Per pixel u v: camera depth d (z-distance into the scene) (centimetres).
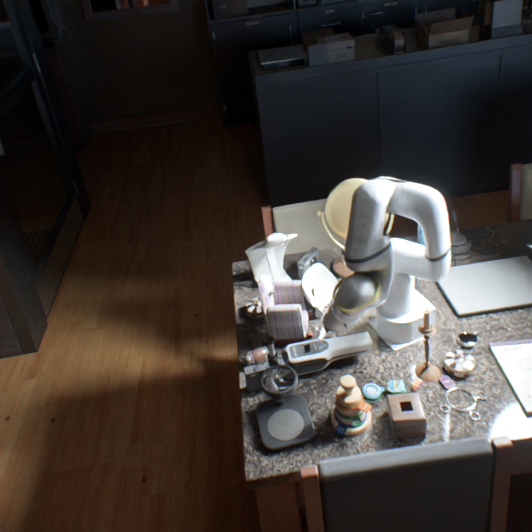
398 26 486.1
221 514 205.1
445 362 149.5
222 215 379.3
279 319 159.0
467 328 162.2
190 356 270.9
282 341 163.8
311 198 351.0
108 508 212.3
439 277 144.6
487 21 330.7
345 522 127.5
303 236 216.4
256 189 405.3
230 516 204.2
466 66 324.5
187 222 376.4
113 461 228.2
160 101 527.2
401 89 326.3
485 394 142.5
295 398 145.4
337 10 475.1
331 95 323.6
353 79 320.9
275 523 139.1
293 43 482.9
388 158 344.4
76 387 263.1
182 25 500.2
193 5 494.0
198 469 220.6
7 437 244.8
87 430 242.2
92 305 312.4
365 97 326.2
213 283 316.9
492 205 355.3
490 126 342.0
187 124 527.8
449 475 123.1
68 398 258.2
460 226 339.3
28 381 270.2
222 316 292.5
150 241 361.3
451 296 171.8
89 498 216.6
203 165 448.7
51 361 279.4
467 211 352.3
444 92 329.8
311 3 477.3
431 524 131.3
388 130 336.5
